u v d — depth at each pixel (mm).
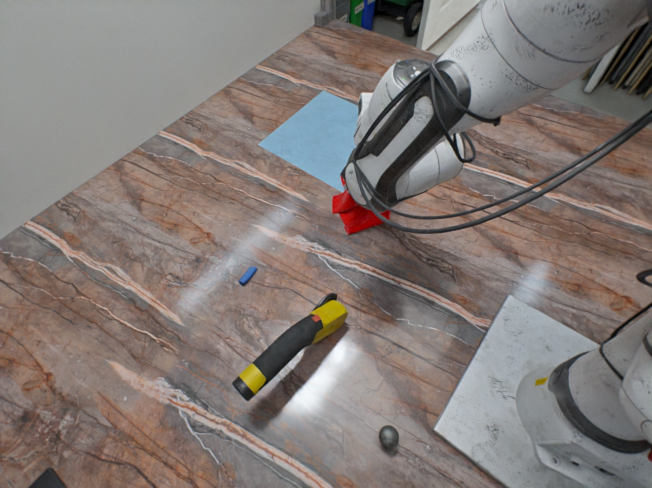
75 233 891
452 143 400
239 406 670
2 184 834
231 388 687
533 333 707
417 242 847
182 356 722
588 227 855
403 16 2859
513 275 794
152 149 1041
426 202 909
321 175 967
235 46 1143
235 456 628
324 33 1342
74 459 634
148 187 964
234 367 707
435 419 649
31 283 821
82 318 772
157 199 941
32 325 767
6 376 713
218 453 631
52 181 914
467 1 2887
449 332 731
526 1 297
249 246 855
